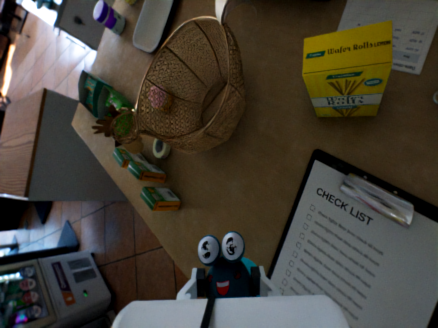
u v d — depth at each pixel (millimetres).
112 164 743
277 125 460
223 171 510
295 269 393
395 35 374
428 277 304
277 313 181
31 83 3961
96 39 1876
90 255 2096
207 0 631
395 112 358
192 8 660
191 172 559
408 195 330
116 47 856
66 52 3358
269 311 183
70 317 1596
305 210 400
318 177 398
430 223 312
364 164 368
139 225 1906
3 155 1713
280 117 459
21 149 1531
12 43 5094
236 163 496
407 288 313
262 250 434
